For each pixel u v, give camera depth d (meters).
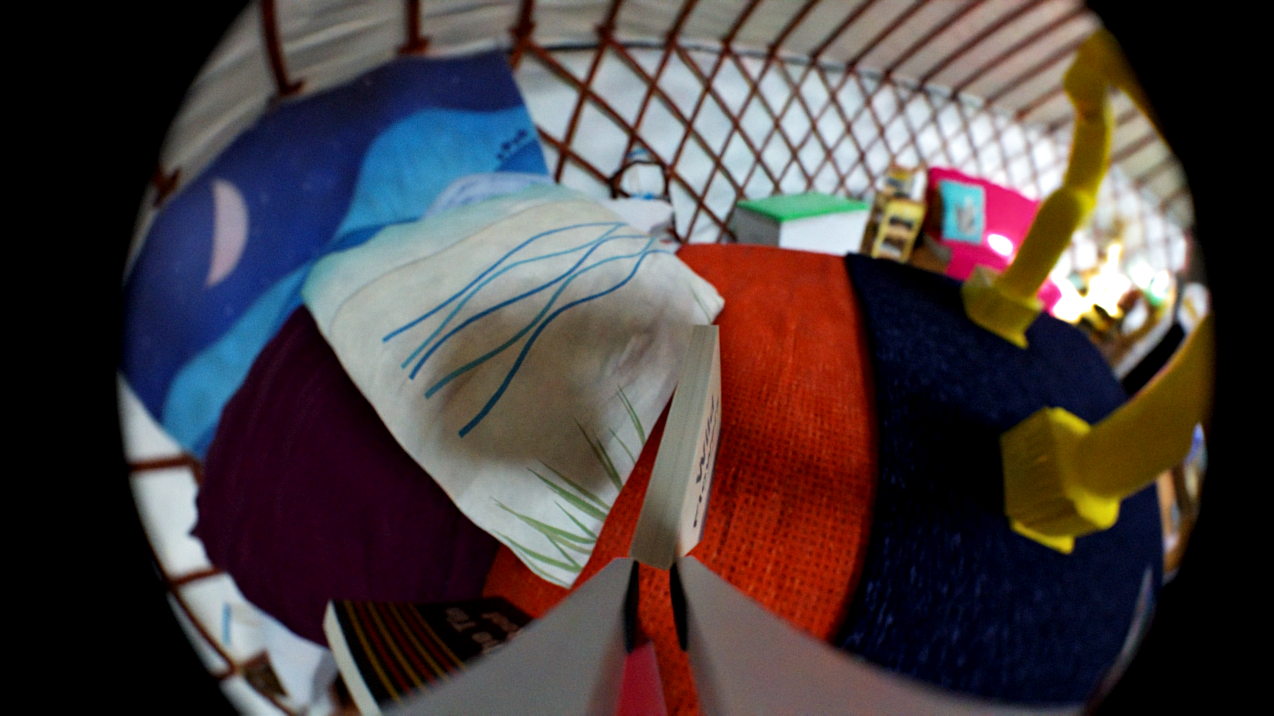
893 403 0.203
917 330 0.259
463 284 0.142
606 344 0.192
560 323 0.174
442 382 0.112
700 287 0.341
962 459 0.137
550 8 0.286
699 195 1.315
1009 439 0.108
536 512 0.116
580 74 0.575
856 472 0.182
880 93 0.856
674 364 0.229
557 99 0.591
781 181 1.462
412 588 0.090
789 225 1.072
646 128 0.911
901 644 0.066
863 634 0.085
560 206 0.243
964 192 0.674
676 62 0.722
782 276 0.439
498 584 0.167
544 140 0.646
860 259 0.411
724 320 0.390
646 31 0.537
